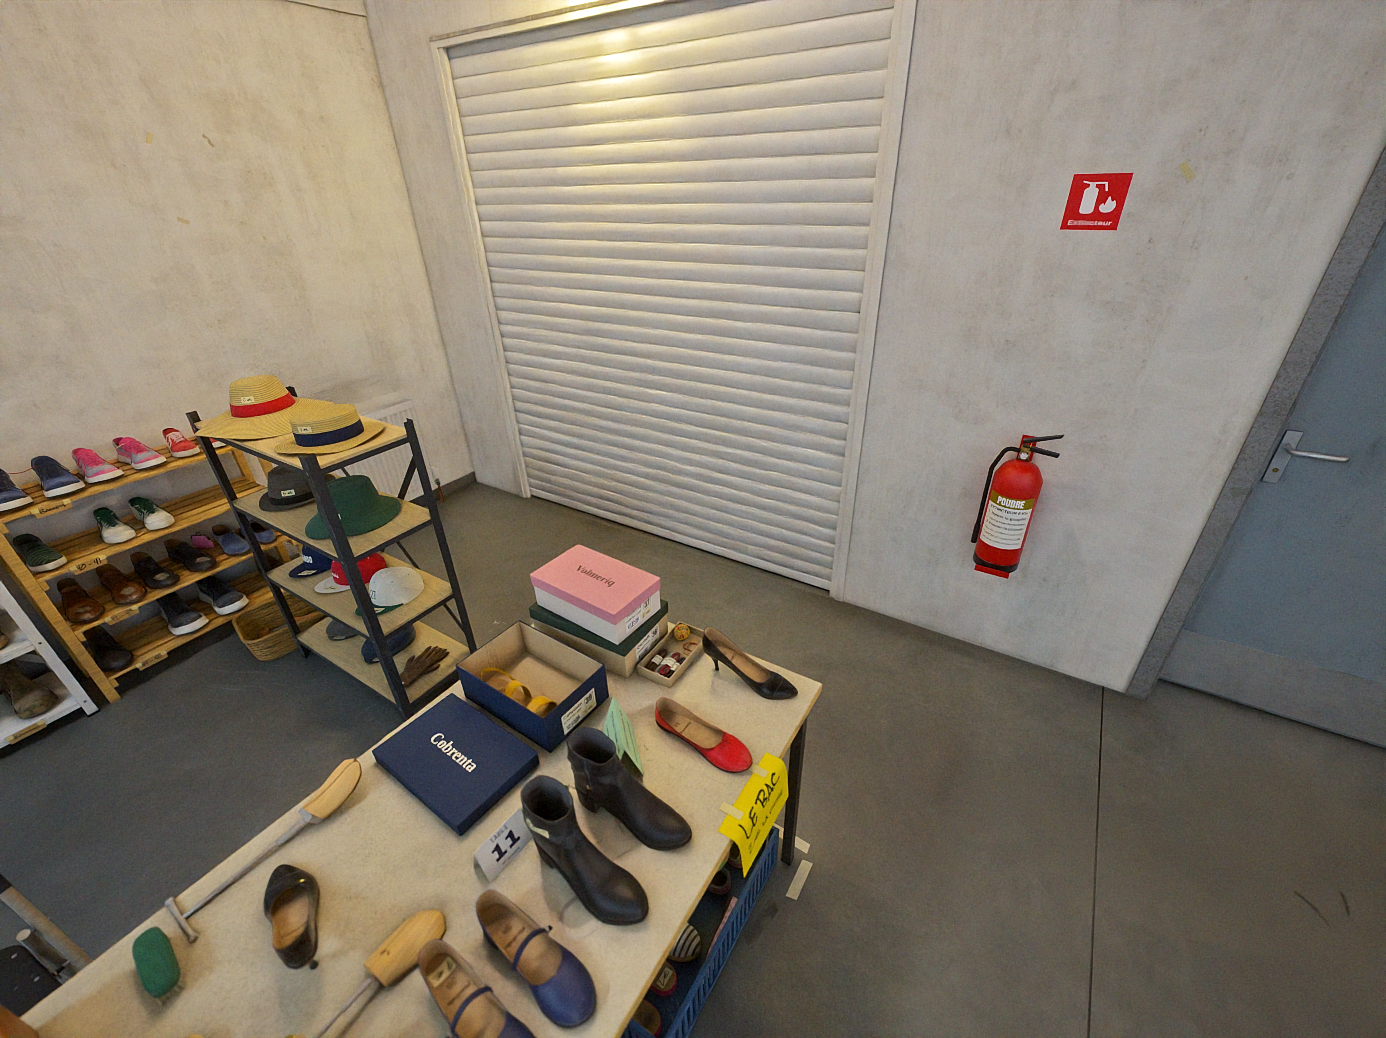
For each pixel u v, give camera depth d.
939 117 1.870
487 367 3.593
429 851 1.113
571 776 1.247
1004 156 1.826
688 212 2.494
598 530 3.569
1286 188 1.544
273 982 0.935
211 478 2.853
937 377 2.217
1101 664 2.361
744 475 2.947
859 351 2.334
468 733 1.311
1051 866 1.780
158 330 2.554
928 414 2.295
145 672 2.599
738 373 2.712
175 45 2.382
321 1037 0.872
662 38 2.247
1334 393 1.775
